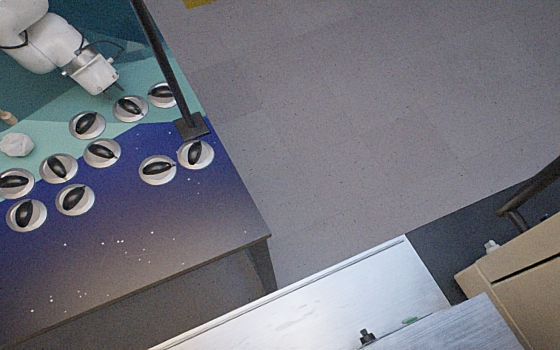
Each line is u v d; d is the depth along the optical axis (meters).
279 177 1.929
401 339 0.556
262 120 2.014
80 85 1.043
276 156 1.960
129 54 1.076
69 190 0.954
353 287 0.880
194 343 0.835
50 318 0.877
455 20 2.233
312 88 2.077
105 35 1.090
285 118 2.022
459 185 1.949
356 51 2.152
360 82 2.098
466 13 2.249
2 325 0.870
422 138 2.016
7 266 0.906
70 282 0.900
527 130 2.049
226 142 1.972
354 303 0.870
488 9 2.262
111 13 1.111
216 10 2.195
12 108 1.018
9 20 0.811
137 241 0.932
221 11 2.195
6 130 1.000
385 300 0.874
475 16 2.245
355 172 1.951
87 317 1.715
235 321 0.851
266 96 2.054
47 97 1.030
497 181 1.962
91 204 0.948
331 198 1.907
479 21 2.236
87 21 1.100
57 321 0.876
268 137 1.988
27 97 1.028
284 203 1.892
